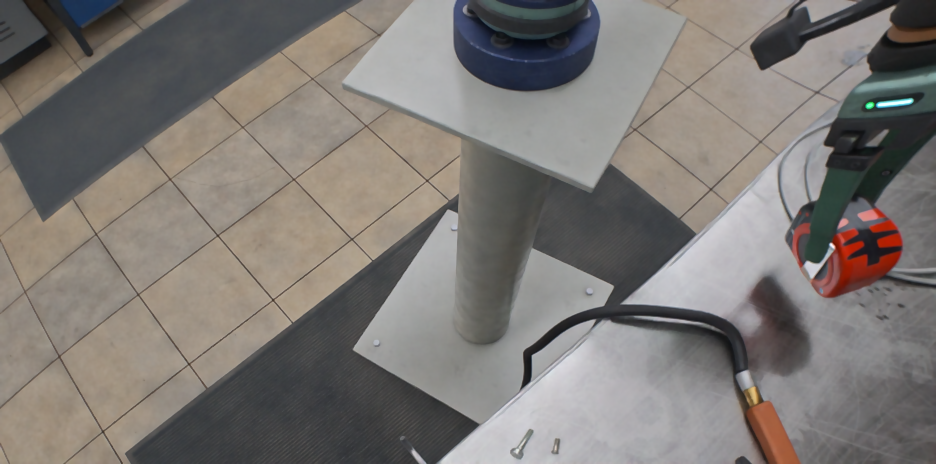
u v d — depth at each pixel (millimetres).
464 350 1445
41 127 1951
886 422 466
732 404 489
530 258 1515
